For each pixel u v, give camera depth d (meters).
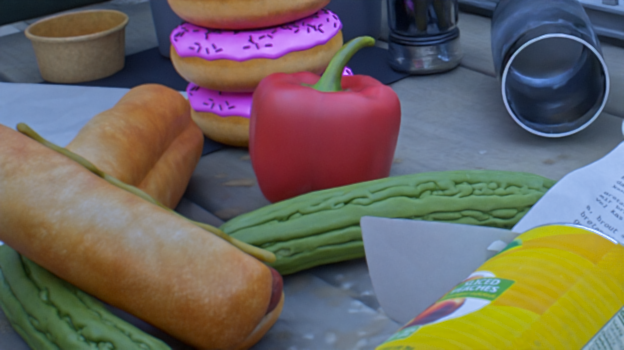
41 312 0.467
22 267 0.505
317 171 0.597
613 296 0.407
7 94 0.811
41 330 0.464
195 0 0.687
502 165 0.688
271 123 0.595
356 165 0.599
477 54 0.885
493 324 0.373
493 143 0.720
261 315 0.476
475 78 0.834
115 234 0.467
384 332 0.515
